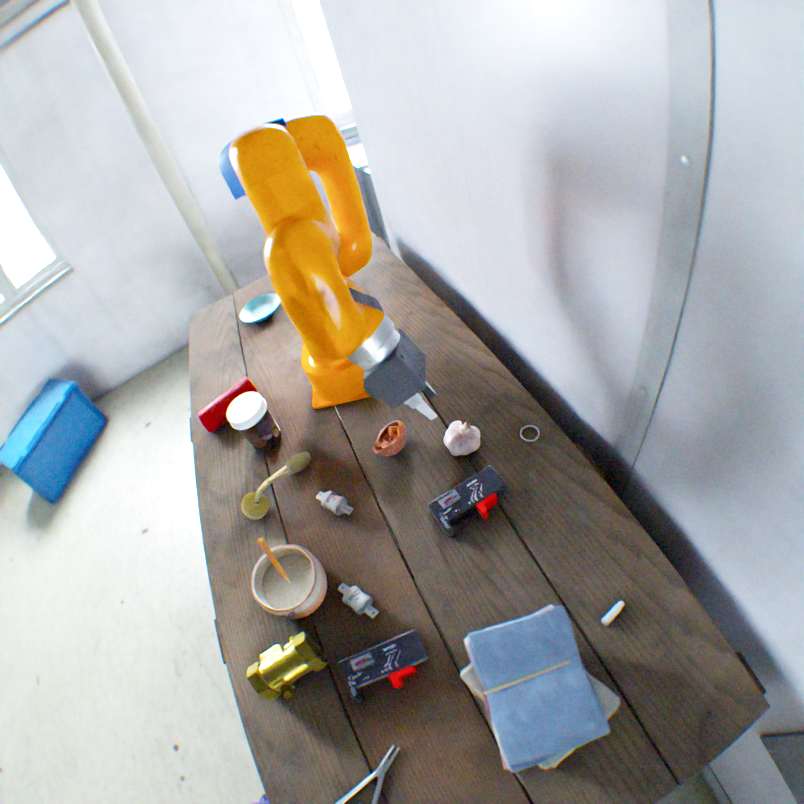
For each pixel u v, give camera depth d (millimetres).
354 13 661
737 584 420
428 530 595
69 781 789
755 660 399
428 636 495
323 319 464
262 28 1391
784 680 335
